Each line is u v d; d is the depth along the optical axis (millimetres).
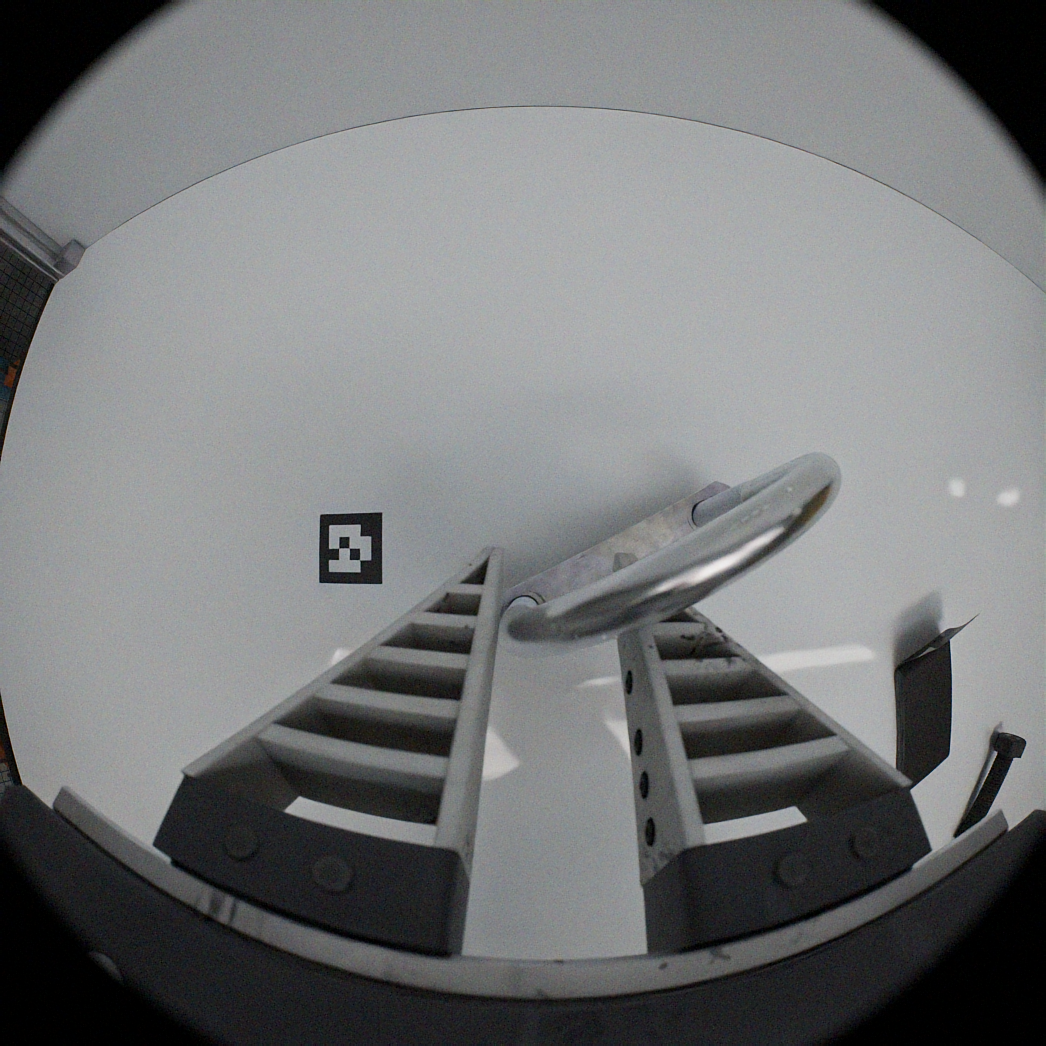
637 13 138
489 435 195
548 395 197
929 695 159
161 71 109
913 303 203
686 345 199
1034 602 166
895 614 175
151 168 199
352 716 56
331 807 171
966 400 192
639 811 54
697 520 169
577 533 188
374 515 191
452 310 205
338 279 212
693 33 145
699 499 170
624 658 78
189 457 200
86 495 201
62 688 181
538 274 207
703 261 207
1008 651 163
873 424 191
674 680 63
